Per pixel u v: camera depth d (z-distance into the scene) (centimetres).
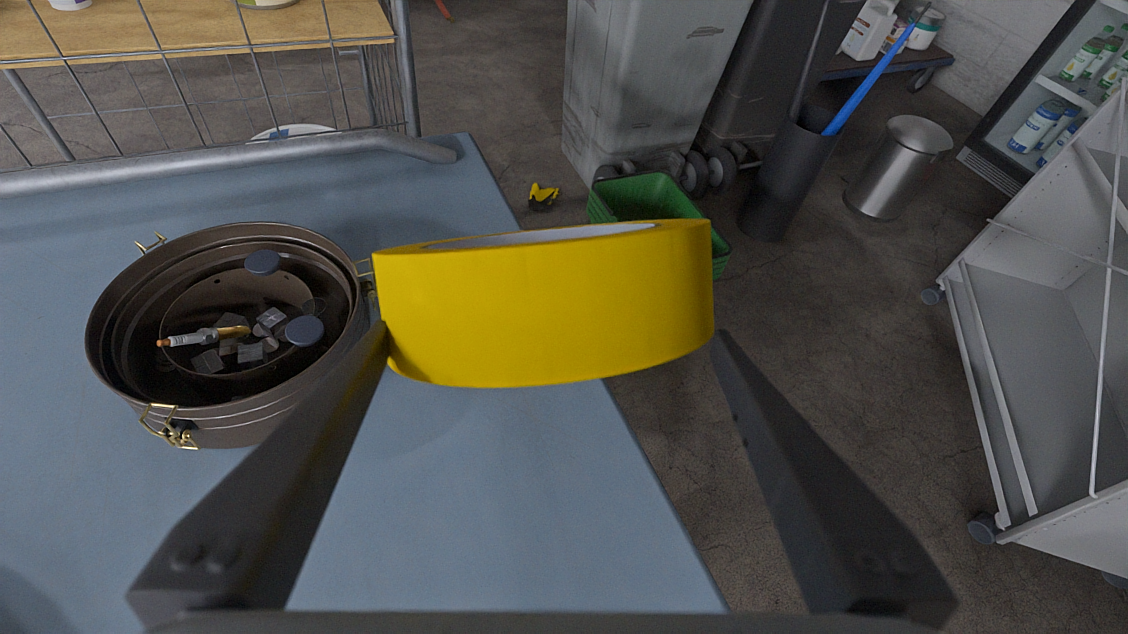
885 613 9.1
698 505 139.8
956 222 235.8
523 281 12.9
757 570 131.0
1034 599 134.4
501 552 43.1
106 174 58.2
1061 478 136.5
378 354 15.0
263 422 43.9
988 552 140.8
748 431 13.5
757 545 134.9
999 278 185.2
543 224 203.1
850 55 277.7
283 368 46.9
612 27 168.2
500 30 304.8
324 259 53.5
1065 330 172.2
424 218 67.1
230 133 216.2
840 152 262.5
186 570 8.7
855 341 183.4
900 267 211.5
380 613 7.6
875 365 177.5
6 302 52.4
